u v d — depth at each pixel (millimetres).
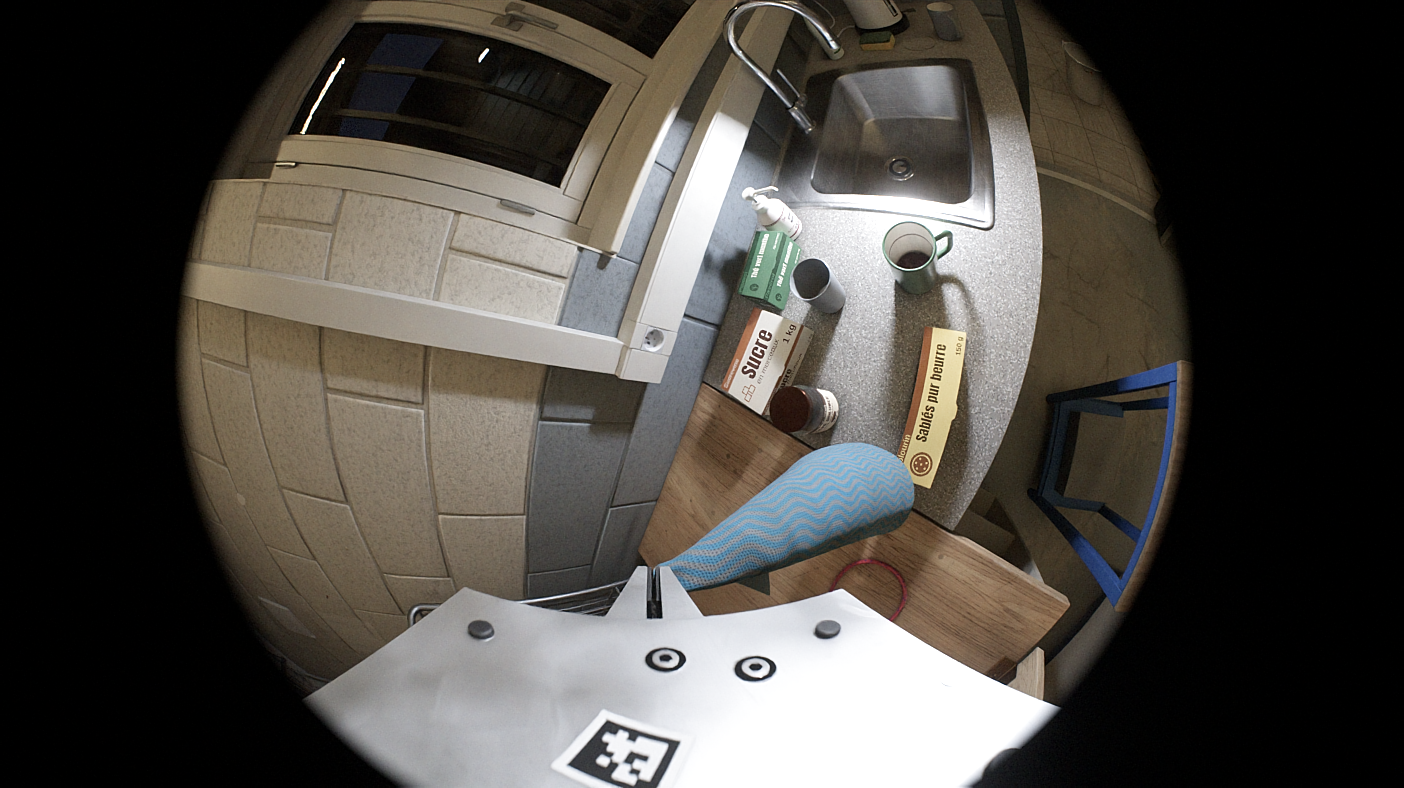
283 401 141
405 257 261
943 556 239
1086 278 297
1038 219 161
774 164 584
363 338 247
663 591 91
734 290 645
